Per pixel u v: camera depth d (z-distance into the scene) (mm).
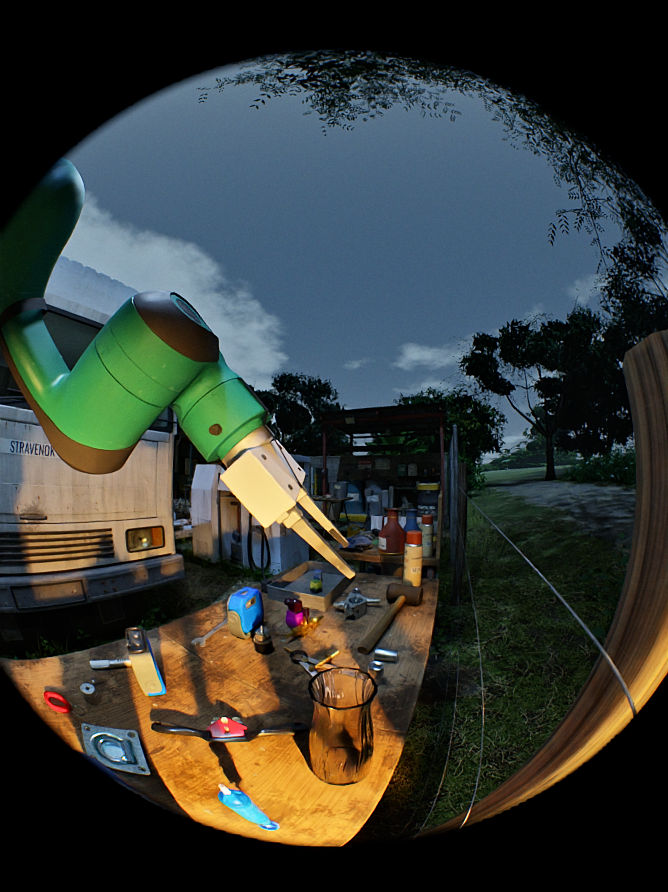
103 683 207
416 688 344
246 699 307
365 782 135
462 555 2069
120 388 147
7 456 600
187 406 231
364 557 1279
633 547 78
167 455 1694
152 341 144
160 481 1624
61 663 178
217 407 234
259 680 368
